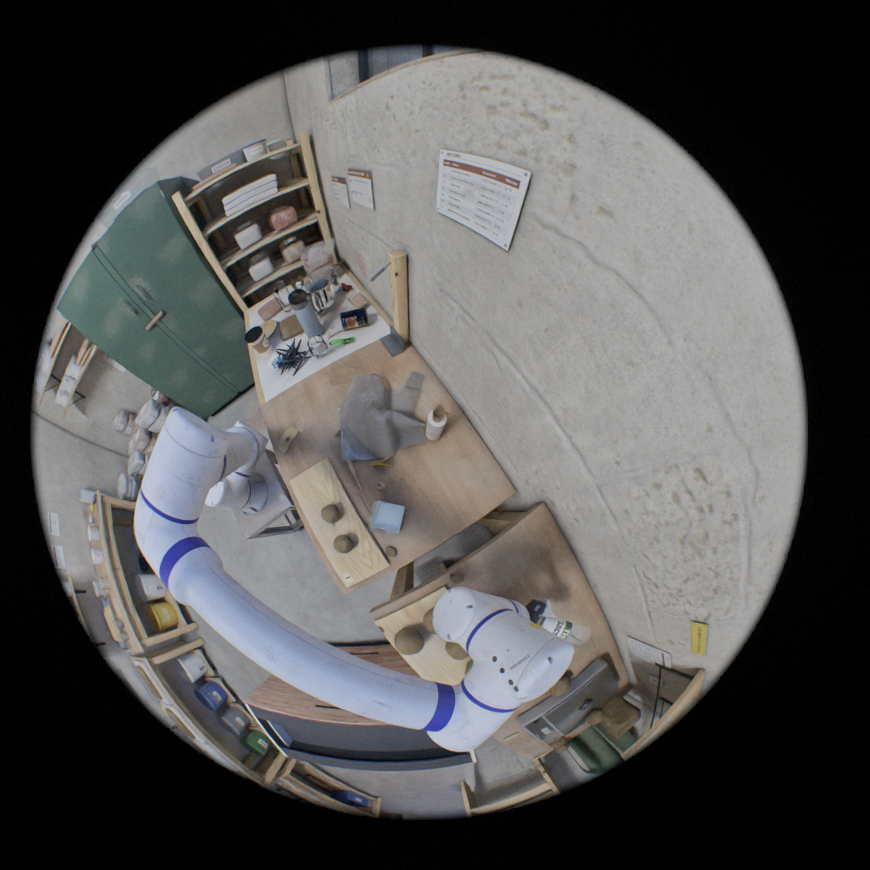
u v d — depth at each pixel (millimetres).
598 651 415
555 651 152
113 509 856
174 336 817
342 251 1063
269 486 907
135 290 401
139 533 145
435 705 151
